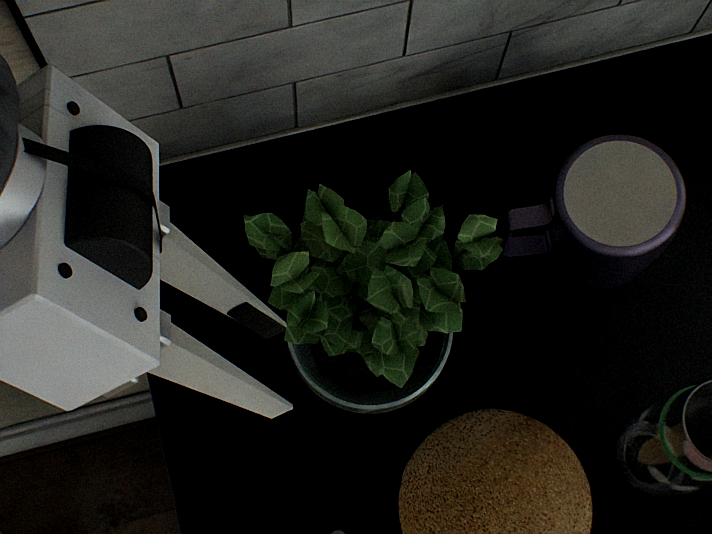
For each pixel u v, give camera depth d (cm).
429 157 86.5
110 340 45.3
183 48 70.7
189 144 84.4
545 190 86.0
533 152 86.8
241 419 80.8
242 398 56.1
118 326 45.8
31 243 44.1
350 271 66.1
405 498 75.6
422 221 65.3
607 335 83.0
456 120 87.4
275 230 65.4
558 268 84.3
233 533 78.7
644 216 74.4
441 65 82.9
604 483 80.1
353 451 80.3
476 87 87.8
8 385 139.2
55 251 44.6
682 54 89.2
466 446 74.7
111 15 65.1
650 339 83.0
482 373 82.0
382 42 77.0
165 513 169.0
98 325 44.8
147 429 172.3
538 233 85.0
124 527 168.3
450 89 87.4
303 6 69.7
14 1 61.5
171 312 82.8
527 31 81.3
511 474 73.3
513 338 82.8
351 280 65.8
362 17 73.0
